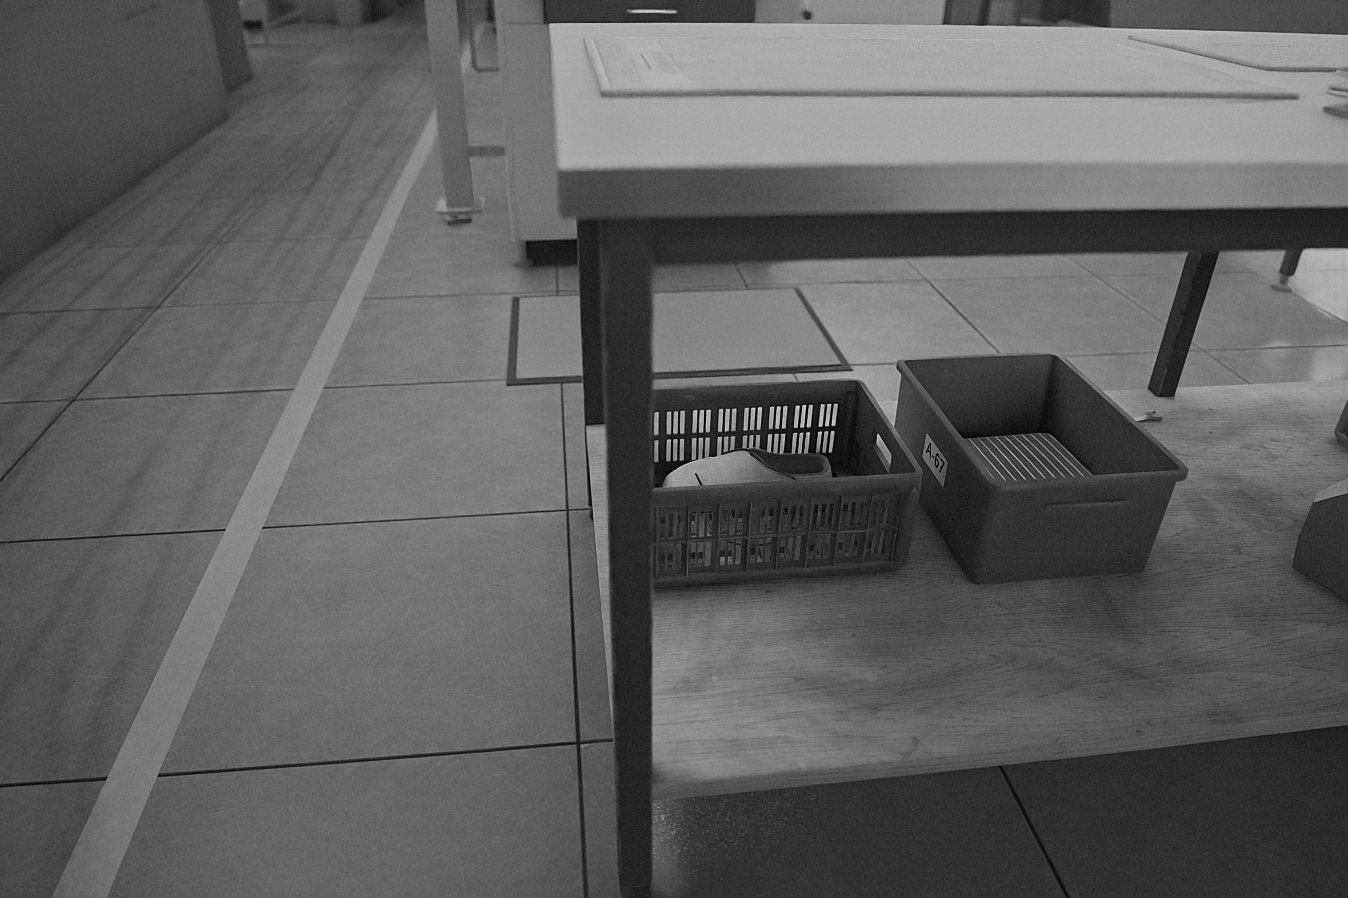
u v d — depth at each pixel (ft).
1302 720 3.670
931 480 4.768
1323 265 10.627
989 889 3.776
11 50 9.851
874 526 4.276
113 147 12.186
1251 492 5.074
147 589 5.334
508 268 10.030
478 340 8.400
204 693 4.646
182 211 11.754
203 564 5.545
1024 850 3.936
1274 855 3.909
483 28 28.688
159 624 5.079
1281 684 3.803
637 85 2.977
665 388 4.834
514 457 6.663
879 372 7.948
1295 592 4.325
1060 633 4.069
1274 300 9.608
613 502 2.692
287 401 7.351
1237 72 3.691
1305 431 5.684
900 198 2.261
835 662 3.900
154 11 13.620
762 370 7.923
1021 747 3.516
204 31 15.638
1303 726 3.691
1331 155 2.421
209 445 6.748
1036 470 4.744
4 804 4.033
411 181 13.048
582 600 5.323
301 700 4.622
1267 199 2.384
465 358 8.071
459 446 6.785
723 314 8.924
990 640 4.026
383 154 14.419
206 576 5.446
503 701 4.644
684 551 4.210
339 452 6.689
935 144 2.401
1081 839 3.984
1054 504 4.128
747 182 2.194
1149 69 3.581
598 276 5.153
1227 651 3.974
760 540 4.571
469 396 7.462
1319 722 3.693
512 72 8.957
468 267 10.043
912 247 2.438
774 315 8.921
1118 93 3.091
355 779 4.213
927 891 3.768
